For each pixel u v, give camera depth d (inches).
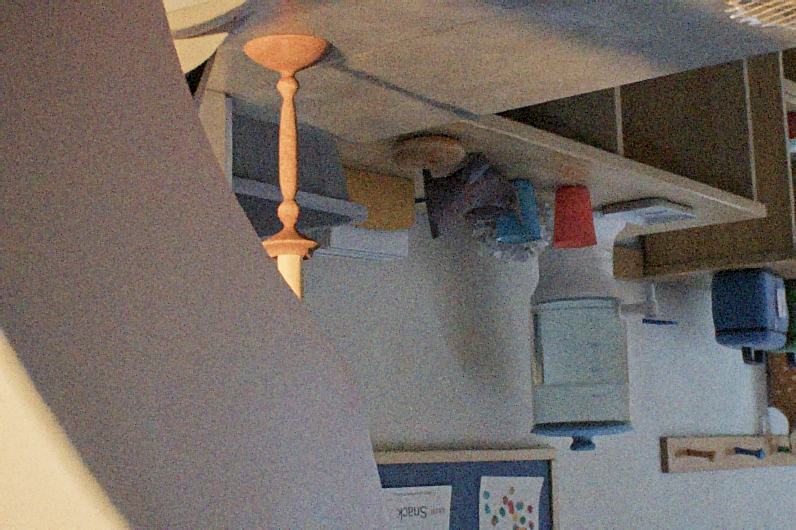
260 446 4.01
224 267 3.78
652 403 114.09
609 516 106.47
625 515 108.48
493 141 70.75
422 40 34.33
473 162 73.18
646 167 81.05
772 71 108.47
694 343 121.63
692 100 98.66
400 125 42.95
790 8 32.11
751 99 109.49
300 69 34.61
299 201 59.72
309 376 4.28
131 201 3.40
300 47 33.83
